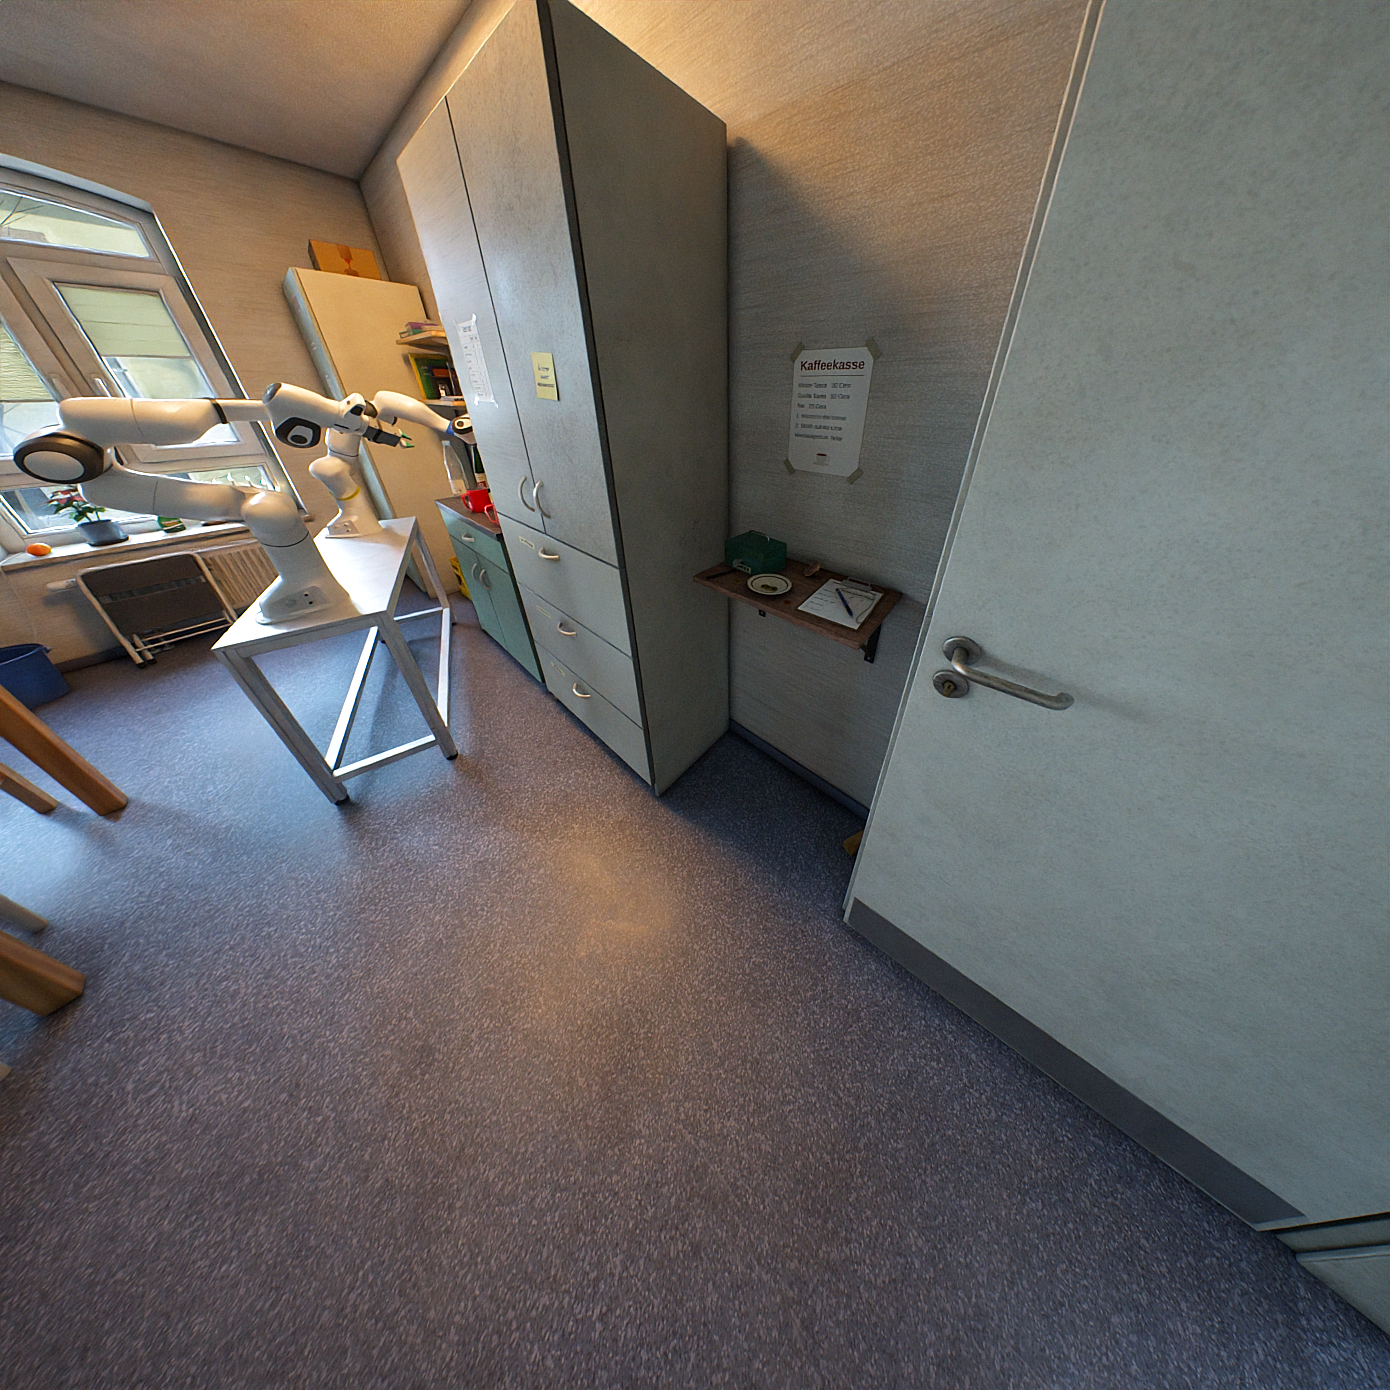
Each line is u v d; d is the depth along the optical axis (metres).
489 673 2.048
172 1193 0.701
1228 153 0.314
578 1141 0.766
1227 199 0.323
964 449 0.789
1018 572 0.521
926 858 0.816
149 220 1.938
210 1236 0.665
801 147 0.784
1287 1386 0.561
